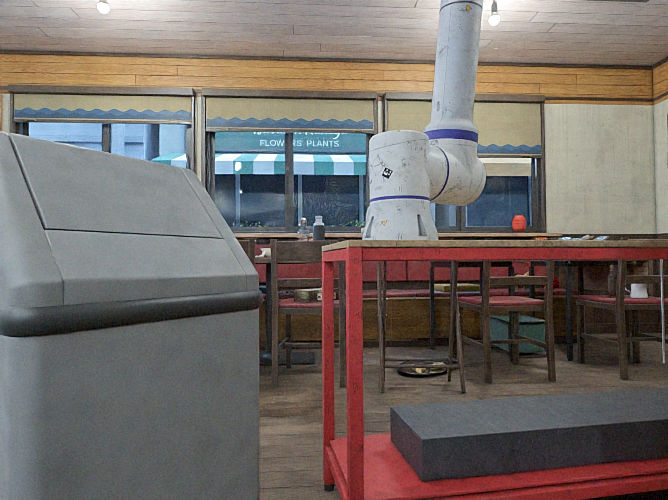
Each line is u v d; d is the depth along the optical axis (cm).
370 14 317.3
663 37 352.9
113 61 373.0
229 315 65.0
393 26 333.7
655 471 106.9
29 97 365.4
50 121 365.2
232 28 334.9
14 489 43.4
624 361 242.0
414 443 106.6
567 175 397.8
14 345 43.8
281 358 297.0
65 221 52.2
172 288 57.1
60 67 370.0
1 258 45.7
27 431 43.7
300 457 148.1
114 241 55.0
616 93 402.8
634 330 282.8
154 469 54.5
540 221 397.3
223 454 63.5
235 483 65.3
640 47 369.1
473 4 117.0
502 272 385.5
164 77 375.6
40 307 44.4
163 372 55.8
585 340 347.7
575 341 350.0
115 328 50.8
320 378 249.3
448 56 118.9
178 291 57.9
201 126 375.9
